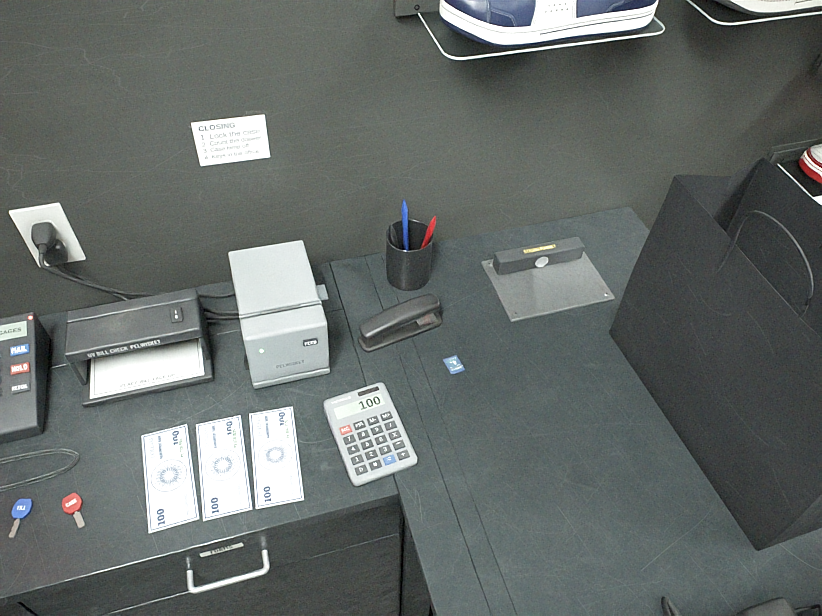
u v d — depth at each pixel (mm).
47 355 1066
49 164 941
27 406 975
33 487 928
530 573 865
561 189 1273
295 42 913
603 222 1325
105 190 997
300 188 1096
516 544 890
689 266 891
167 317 1018
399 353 1098
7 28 799
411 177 1146
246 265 1038
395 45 958
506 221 1295
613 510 925
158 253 1111
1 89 849
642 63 1107
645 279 997
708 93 1199
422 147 1106
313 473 952
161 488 930
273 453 970
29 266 1057
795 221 901
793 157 1378
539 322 1149
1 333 1023
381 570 1199
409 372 1073
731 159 1349
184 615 1093
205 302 1162
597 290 1194
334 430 979
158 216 1057
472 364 1086
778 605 774
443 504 925
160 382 1032
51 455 961
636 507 929
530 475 957
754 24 1114
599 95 1131
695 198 859
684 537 902
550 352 1106
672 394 994
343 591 1223
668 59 1117
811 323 924
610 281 1218
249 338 946
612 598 847
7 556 864
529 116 1122
